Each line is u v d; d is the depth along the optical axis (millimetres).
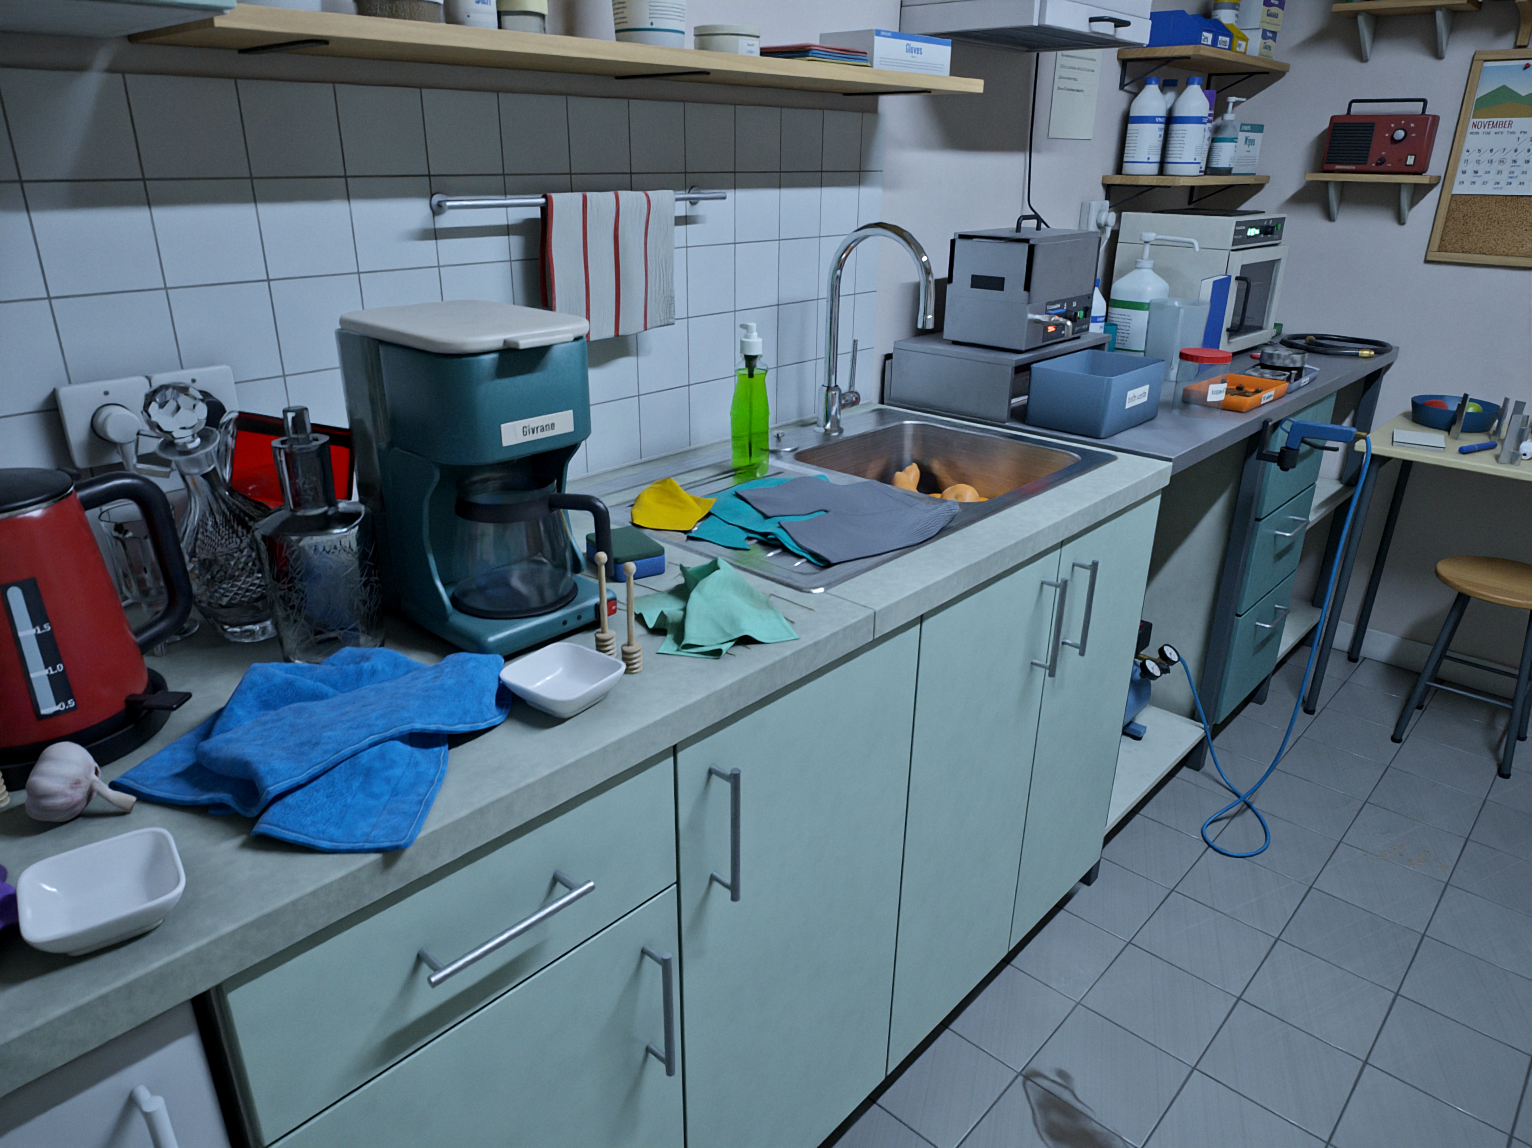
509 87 1311
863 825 1250
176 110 1039
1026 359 1883
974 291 1919
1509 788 2394
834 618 1098
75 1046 599
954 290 1947
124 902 665
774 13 1606
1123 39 1872
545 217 1353
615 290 1443
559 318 971
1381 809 2314
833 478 1573
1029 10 1664
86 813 764
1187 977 1834
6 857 715
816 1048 1316
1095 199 2538
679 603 1127
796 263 1785
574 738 869
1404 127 2526
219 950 651
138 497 874
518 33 1071
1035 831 1684
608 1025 984
